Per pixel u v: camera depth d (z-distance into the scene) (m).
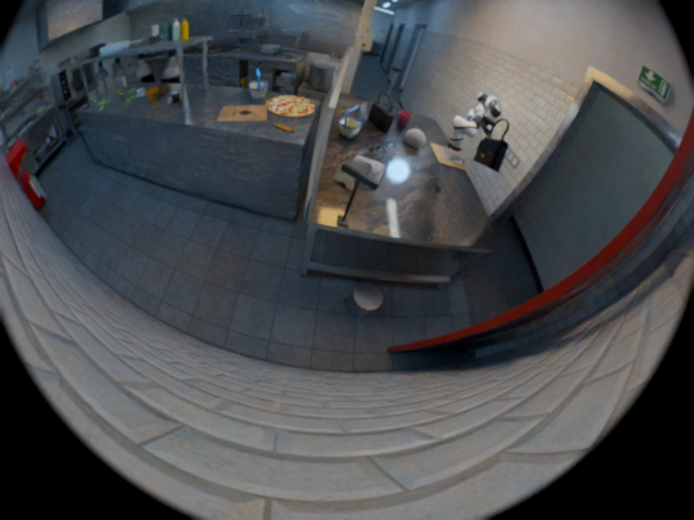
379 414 0.181
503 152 0.930
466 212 1.310
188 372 0.196
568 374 0.073
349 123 1.712
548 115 0.992
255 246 1.618
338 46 3.147
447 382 0.368
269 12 2.687
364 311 1.232
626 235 0.148
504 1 1.260
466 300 1.593
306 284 1.494
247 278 1.405
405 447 0.074
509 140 1.427
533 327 0.744
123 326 0.221
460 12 2.228
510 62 1.372
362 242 1.892
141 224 1.375
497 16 1.441
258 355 1.015
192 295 1.162
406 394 0.306
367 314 1.406
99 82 2.147
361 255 1.790
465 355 1.182
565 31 0.652
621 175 0.809
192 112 1.277
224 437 0.060
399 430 0.115
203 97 1.474
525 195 1.251
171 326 0.873
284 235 1.765
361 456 0.066
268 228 1.775
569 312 0.537
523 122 1.262
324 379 0.581
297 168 1.387
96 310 0.172
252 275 1.434
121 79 1.390
